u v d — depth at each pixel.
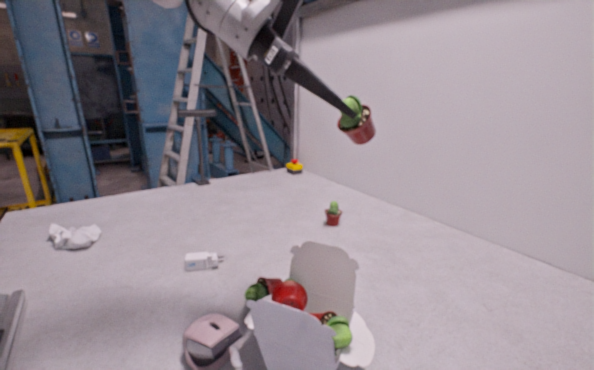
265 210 1.113
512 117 0.819
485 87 0.861
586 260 0.740
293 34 1.506
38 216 1.011
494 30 0.820
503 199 0.872
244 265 0.762
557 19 0.710
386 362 0.498
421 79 1.020
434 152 1.025
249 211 1.100
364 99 1.243
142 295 0.642
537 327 0.583
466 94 0.908
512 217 0.860
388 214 1.108
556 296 0.676
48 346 0.511
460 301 0.651
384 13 1.096
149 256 0.790
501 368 0.493
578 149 0.718
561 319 0.606
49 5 2.447
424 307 0.629
